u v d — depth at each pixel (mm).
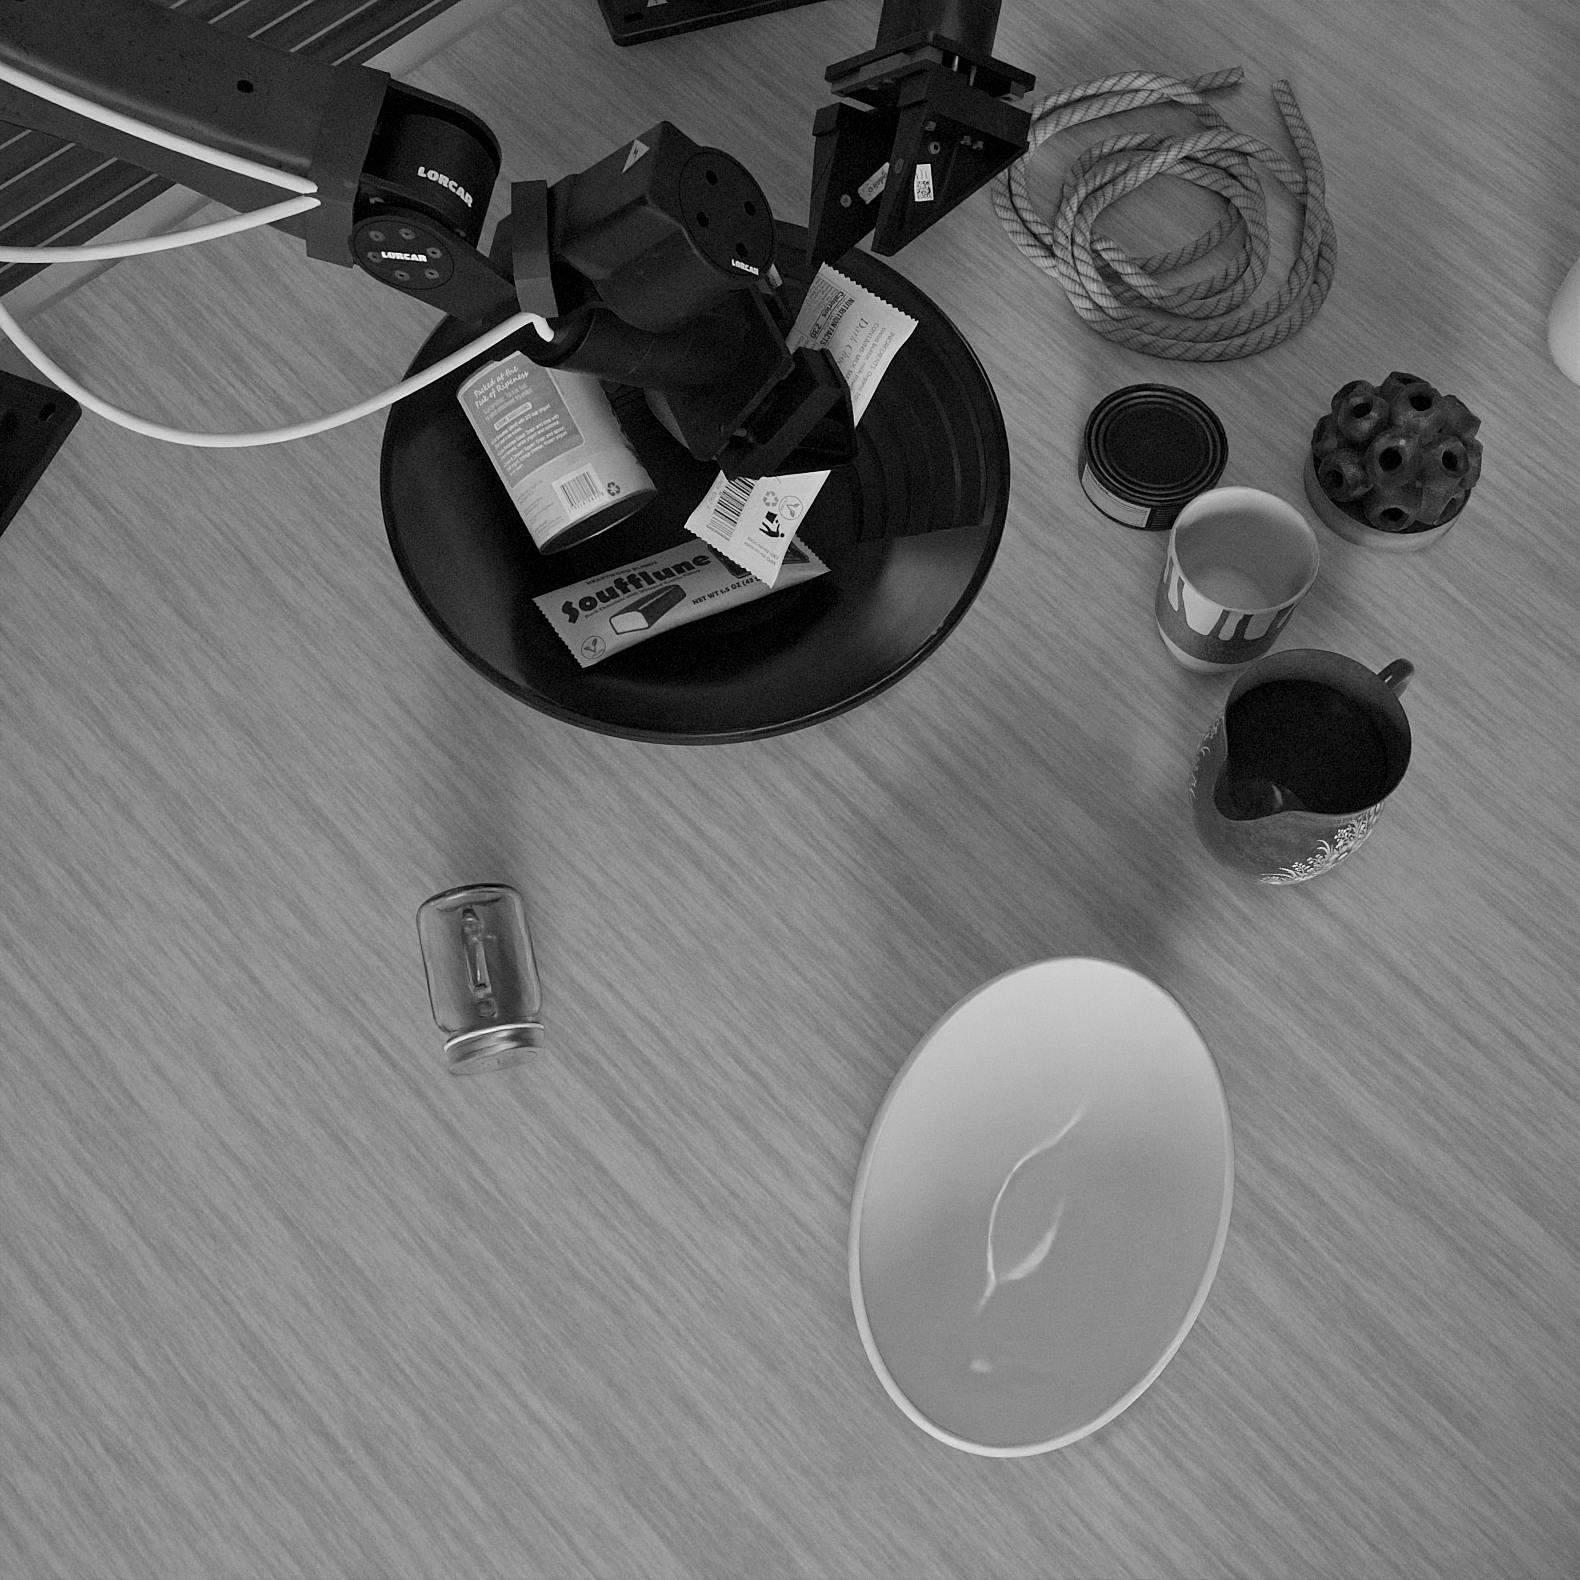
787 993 1036
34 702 1099
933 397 1144
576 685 1052
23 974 1032
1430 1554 925
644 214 792
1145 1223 964
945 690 1114
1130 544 1157
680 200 798
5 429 1162
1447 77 1318
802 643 1095
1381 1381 958
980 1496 932
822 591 1128
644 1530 922
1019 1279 968
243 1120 1001
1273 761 1085
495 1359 954
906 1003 1035
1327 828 974
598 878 1061
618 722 1029
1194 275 1243
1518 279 1247
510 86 1298
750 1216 986
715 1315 965
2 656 1111
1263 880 1030
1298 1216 991
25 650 1113
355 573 1139
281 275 1229
